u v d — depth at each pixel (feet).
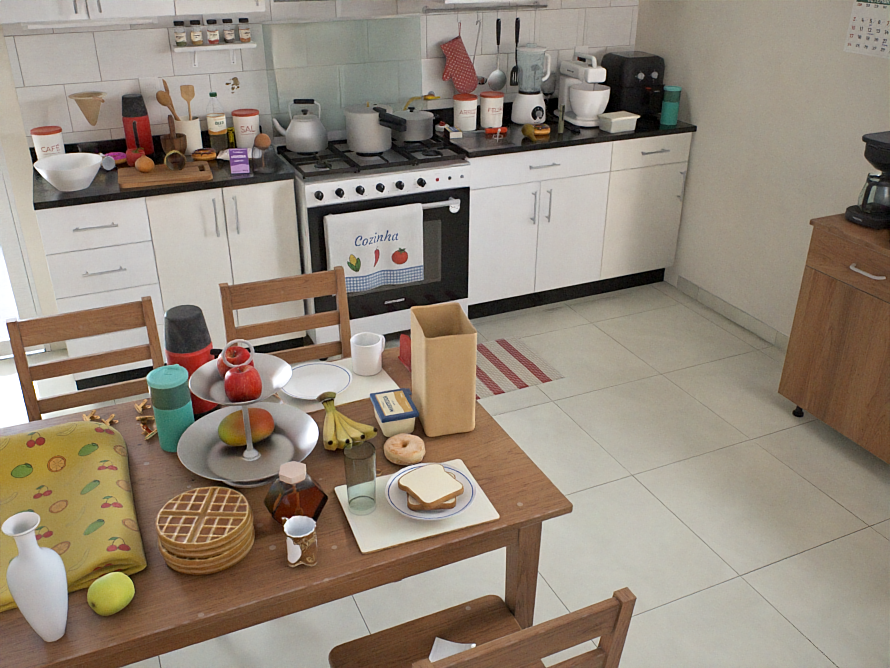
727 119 13.030
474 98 13.040
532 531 5.734
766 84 12.168
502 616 6.010
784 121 11.988
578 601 8.119
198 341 6.228
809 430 10.824
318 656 7.509
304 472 5.205
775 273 12.701
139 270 10.917
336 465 5.964
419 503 5.406
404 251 11.812
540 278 13.734
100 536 5.029
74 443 5.875
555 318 13.831
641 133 13.231
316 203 11.222
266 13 12.002
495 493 5.678
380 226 11.511
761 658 7.488
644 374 12.147
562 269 13.847
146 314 7.623
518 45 13.858
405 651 5.722
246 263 11.496
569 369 12.278
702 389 11.764
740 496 9.591
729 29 12.634
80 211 10.301
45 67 11.122
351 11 12.491
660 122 13.791
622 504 9.462
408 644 5.777
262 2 10.898
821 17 11.071
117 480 5.584
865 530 9.053
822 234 9.869
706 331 13.405
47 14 9.945
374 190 11.495
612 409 11.285
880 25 10.277
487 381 11.931
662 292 14.804
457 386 6.147
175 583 4.904
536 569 5.927
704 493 9.641
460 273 12.662
